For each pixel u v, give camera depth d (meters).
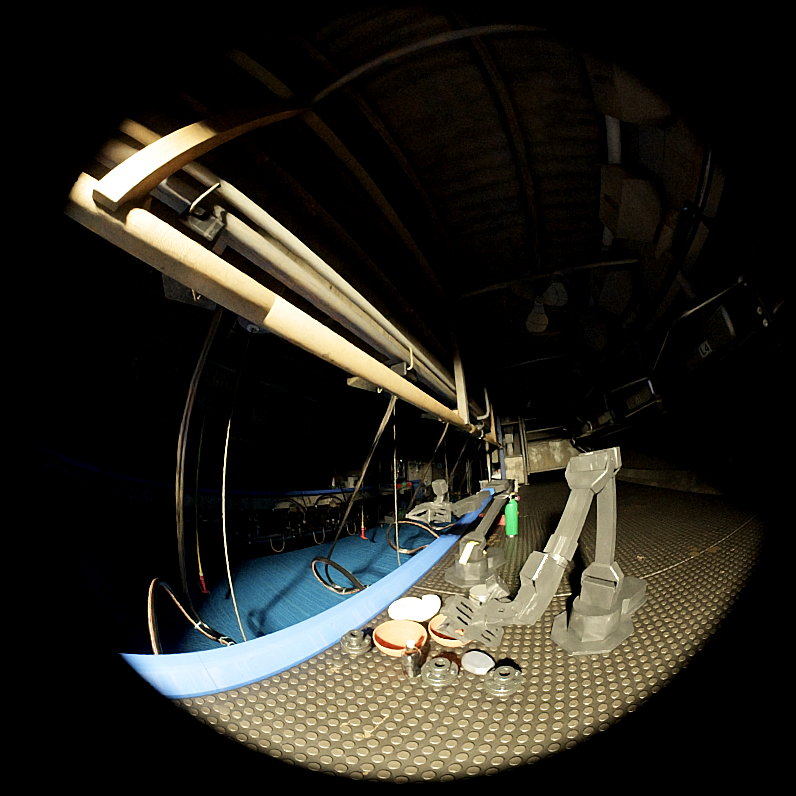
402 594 0.548
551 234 1.472
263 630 0.740
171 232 0.133
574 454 2.917
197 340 2.454
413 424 6.650
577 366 2.454
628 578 0.264
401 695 0.143
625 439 1.712
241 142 0.220
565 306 2.353
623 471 1.686
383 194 0.813
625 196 0.519
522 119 0.598
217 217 0.236
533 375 4.208
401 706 0.115
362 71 0.235
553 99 0.371
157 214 0.711
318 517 3.229
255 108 0.160
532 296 1.304
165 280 0.278
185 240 0.156
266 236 0.393
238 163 0.272
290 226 0.462
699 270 0.379
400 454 6.143
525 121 0.608
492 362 4.333
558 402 5.043
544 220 1.333
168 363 1.517
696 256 0.361
